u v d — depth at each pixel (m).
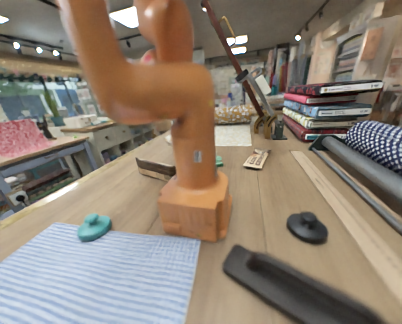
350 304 0.143
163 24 0.255
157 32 0.264
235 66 0.805
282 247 0.253
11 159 1.186
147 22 0.267
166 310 0.192
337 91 0.533
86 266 0.254
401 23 3.043
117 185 0.492
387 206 0.311
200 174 0.273
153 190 0.446
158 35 0.266
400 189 0.282
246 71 0.692
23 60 4.182
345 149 0.449
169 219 0.281
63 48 4.040
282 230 0.283
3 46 3.550
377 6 2.667
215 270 0.230
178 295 0.204
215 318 0.182
